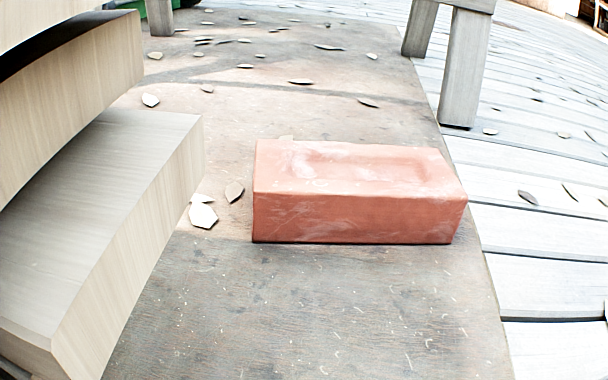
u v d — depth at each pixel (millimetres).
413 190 381
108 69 162
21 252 116
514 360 299
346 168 422
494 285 371
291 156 422
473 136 648
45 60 117
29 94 112
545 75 1082
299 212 378
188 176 201
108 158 167
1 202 105
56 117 131
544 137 681
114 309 133
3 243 118
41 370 105
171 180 178
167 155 172
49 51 119
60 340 97
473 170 550
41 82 118
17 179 113
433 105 734
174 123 197
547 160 606
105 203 142
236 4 1415
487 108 759
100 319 122
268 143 430
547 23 2446
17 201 137
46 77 120
